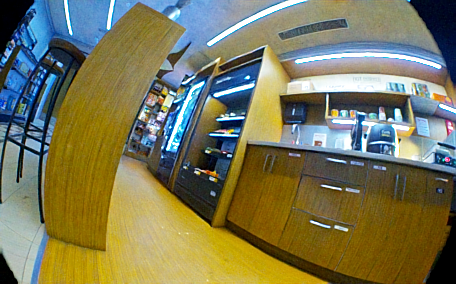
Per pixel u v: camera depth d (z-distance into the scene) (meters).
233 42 2.353
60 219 0.307
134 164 3.243
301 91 1.550
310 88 1.480
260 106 1.548
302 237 0.843
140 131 4.519
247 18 1.676
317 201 0.864
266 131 1.668
